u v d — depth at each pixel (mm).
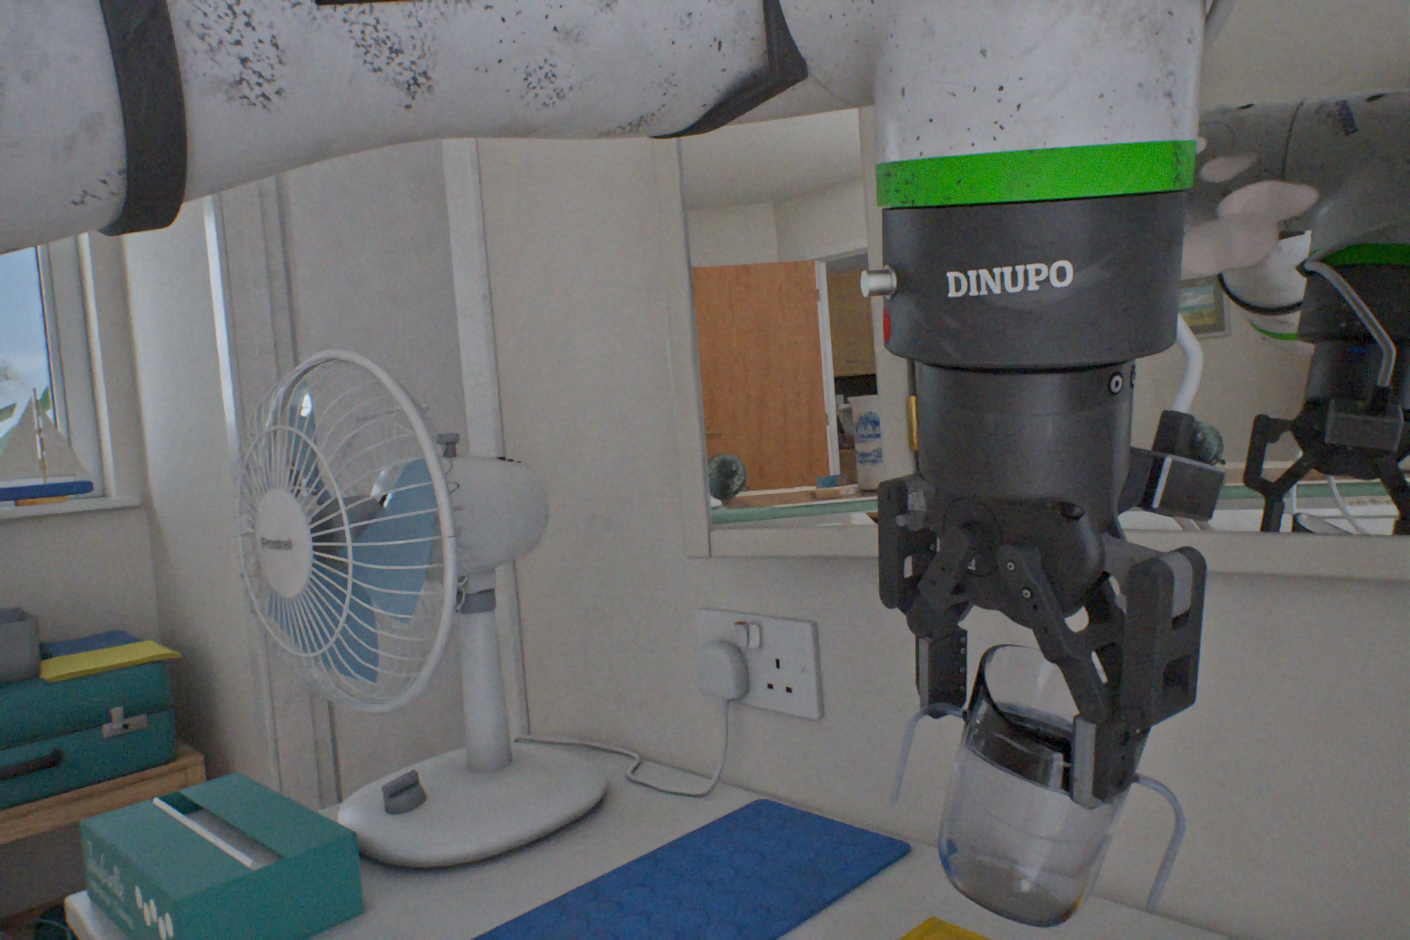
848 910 659
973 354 308
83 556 2202
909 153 307
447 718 1992
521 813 803
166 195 245
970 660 727
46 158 217
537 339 1090
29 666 1796
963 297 305
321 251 1833
